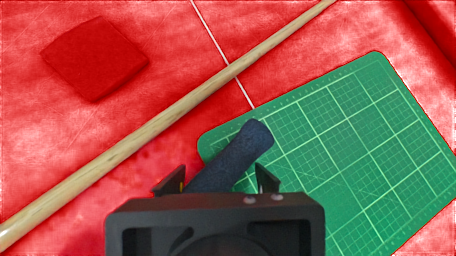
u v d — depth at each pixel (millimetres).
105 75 199
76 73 195
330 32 275
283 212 88
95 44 205
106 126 198
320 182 217
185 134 209
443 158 252
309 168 219
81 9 222
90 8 225
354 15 290
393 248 213
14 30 205
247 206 87
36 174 178
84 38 205
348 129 239
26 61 200
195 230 85
